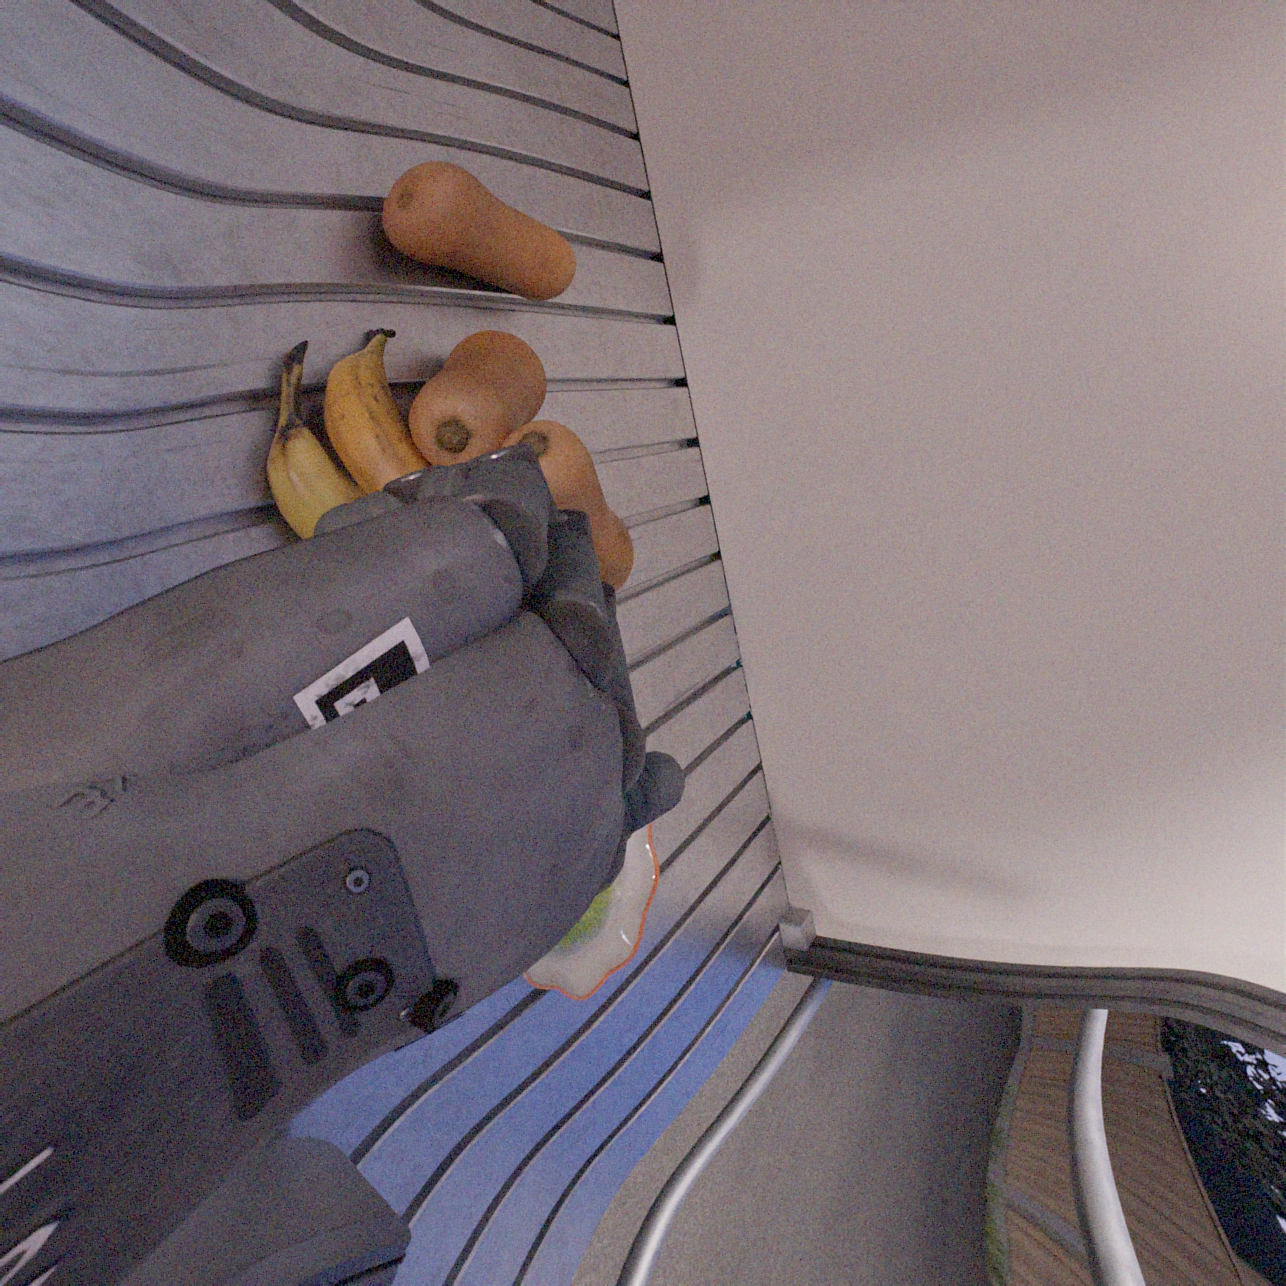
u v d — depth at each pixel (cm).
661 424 60.6
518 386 36.7
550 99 51.2
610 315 57.8
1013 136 46.7
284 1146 27.5
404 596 8.1
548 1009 44.5
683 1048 56.1
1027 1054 886.8
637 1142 49.6
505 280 42.9
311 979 6.8
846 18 49.6
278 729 7.1
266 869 6.6
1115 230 45.2
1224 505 46.0
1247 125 39.7
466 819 8.4
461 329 43.3
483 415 32.2
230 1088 6.4
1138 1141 754.1
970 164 48.8
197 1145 6.4
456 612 8.5
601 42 56.9
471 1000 9.5
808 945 70.4
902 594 59.2
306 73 33.8
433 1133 35.2
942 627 58.2
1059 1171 733.0
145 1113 5.9
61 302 25.2
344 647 7.6
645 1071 51.8
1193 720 50.1
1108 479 49.7
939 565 57.1
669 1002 56.4
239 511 32.4
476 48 44.4
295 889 6.7
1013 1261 681.8
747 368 61.3
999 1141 761.8
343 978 7.1
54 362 24.8
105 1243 6.3
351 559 7.9
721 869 64.7
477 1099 38.2
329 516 13.1
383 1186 33.0
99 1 28.7
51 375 24.7
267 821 6.7
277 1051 6.7
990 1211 694.3
